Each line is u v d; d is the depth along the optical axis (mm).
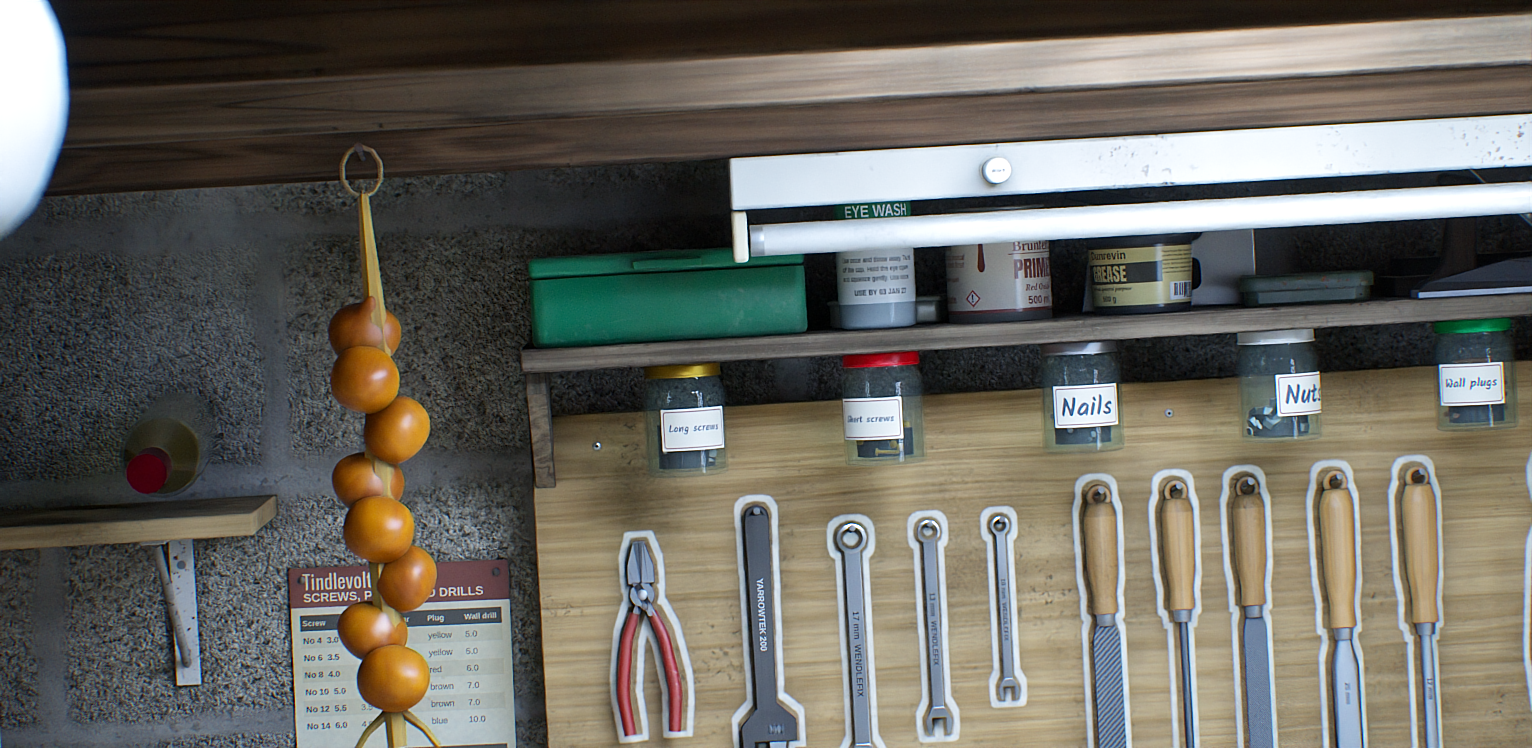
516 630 4094
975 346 3876
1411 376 4060
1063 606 4054
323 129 2855
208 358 4077
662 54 2014
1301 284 3902
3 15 894
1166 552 4028
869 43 2017
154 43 2004
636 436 4035
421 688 3556
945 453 4046
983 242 3643
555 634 4037
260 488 4081
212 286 4075
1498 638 4070
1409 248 4116
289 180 3602
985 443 4047
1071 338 3879
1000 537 4040
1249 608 4032
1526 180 4118
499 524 4091
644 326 3879
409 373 4084
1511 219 4119
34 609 4076
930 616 4037
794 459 4041
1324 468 4060
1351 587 4029
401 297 4082
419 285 4082
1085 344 3903
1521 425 4065
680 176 4088
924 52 2868
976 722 4054
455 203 4080
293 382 4080
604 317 3877
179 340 4075
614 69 2861
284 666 4088
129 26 2004
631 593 4026
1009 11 2019
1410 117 3635
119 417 4075
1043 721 4057
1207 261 4039
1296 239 4112
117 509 3985
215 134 2852
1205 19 2022
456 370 4086
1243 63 2876
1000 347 4103
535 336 3878
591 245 4087
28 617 4076
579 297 3875
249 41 2006
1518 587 4070
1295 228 4111
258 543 4084
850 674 4049
